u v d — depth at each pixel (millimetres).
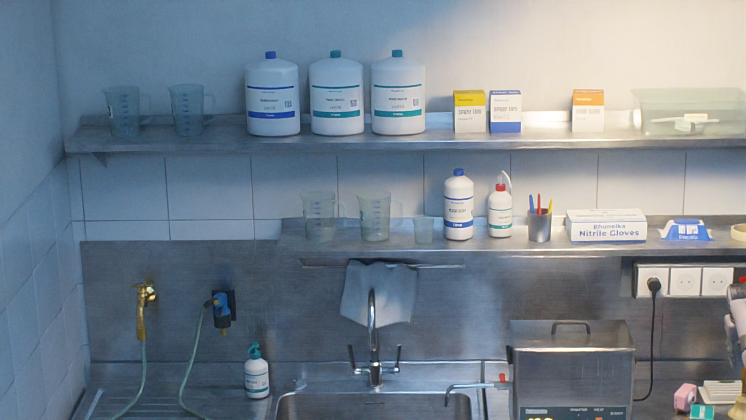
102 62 4030
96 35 4006
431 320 4240
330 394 4218
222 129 4007
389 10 3956
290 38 3990
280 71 3855
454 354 4273
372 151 4088
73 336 4200
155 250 4198
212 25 3986
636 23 3944
